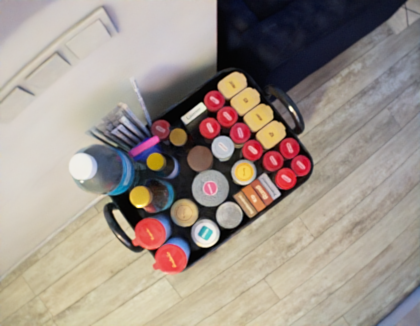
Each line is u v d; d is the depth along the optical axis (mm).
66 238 1469
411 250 1461
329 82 1513
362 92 1510
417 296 1380
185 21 598
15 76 394
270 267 1460
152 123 752
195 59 805
